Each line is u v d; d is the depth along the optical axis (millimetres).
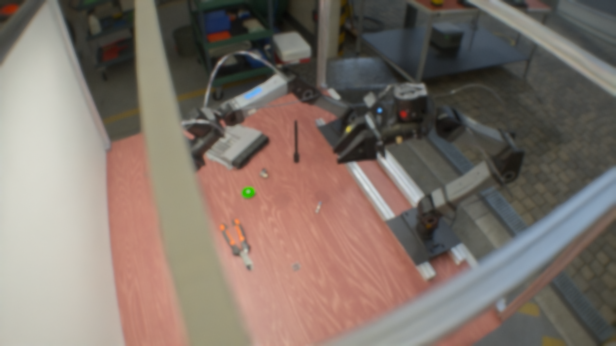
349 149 781
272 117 1562
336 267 1064
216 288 205
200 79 3149
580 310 1598
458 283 222
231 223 1173
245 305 975
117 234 1128
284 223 1176
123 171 1334
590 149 2573
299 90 1093
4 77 581
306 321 945
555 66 3643
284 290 1011
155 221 1171
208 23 2593
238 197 1250
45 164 726
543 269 1812
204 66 2860
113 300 928
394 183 1299
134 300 965
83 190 982
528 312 1627
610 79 464
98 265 911
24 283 484
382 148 768
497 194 2225
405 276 1039
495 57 3139
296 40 2951
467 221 2069
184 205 248
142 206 1215
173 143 293
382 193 1266
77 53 3575
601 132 2755
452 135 770
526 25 592
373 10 4387
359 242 1126
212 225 1166
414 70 2851
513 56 3201
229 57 2877
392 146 2527
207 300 199
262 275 1044
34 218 598
